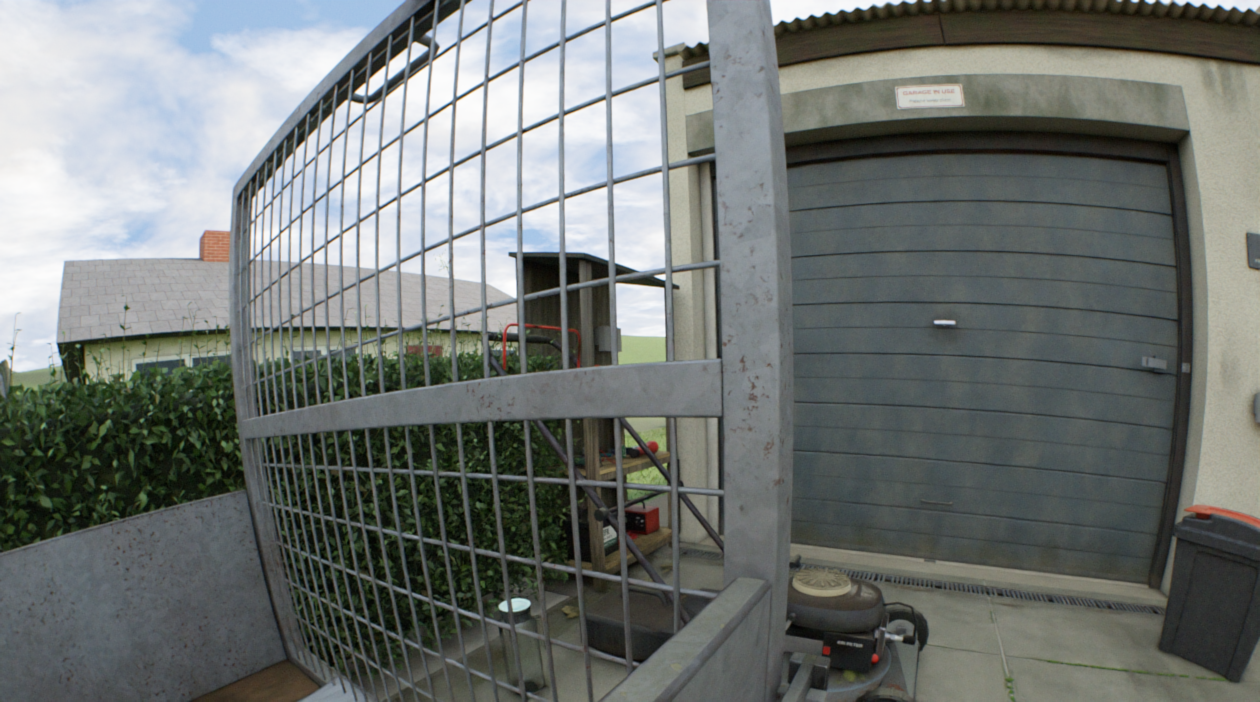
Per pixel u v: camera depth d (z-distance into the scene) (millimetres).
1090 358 1661
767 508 248
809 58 1708
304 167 406
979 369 1931
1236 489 1296
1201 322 1278
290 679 656
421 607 1437
